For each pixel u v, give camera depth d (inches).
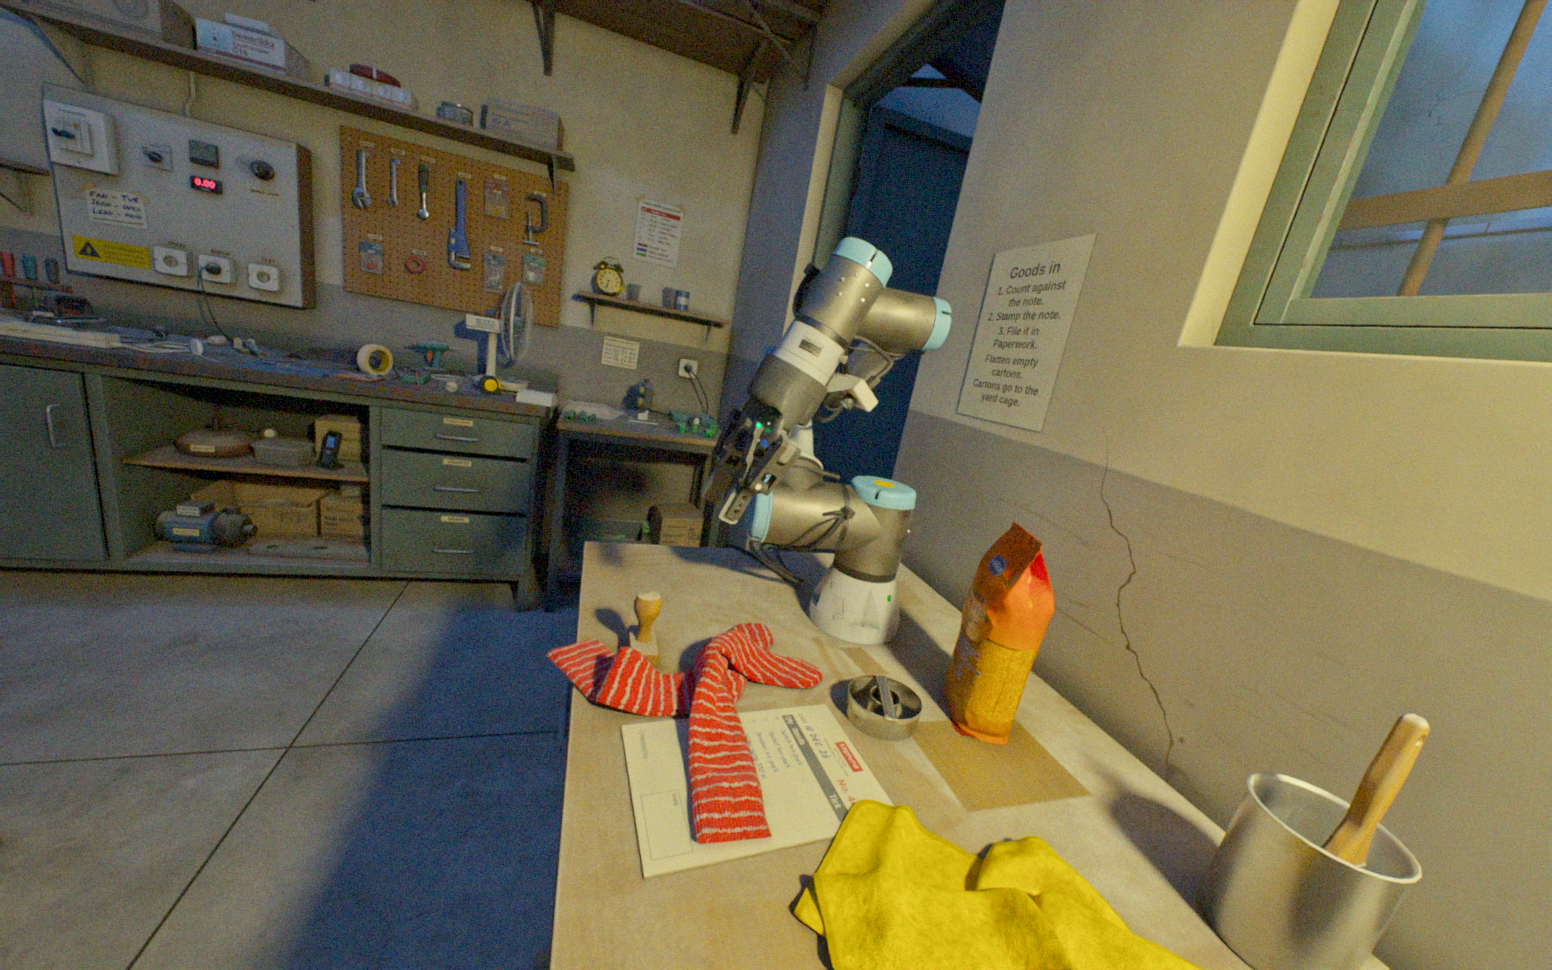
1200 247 23.26
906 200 73.24
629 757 18.03
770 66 88.91
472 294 91.14
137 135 71.87
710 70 92.79
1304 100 21.86
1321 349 20.63
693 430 91.33
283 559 76.42
